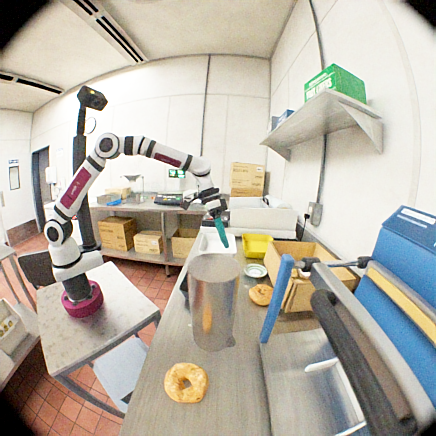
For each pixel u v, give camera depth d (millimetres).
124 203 1778
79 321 336
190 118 1942
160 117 1921
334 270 531
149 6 548
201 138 2009
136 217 2388
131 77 1657
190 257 747
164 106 1868
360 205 509
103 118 1854
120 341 352
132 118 1899
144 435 102
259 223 1012
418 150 220
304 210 1024
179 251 1949
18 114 1100
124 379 503
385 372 59
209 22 938
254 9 707
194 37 1197
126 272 1896
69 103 1656
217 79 1749
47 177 1974
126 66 1560
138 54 1297
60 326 284
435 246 121
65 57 740
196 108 1895
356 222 532
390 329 172
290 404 170
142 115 1895
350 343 90
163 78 1712
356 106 316
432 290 108
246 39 1234
